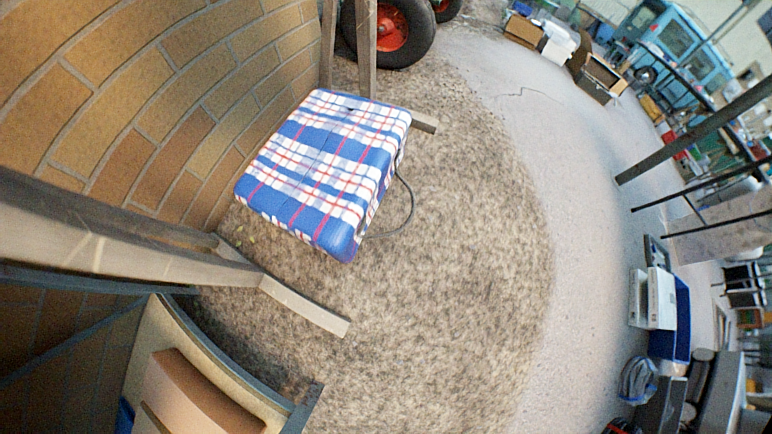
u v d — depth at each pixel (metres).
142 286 0.230
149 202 0.250
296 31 0.411
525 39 1.025
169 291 0.296
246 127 0.449
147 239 0.139
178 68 0.204
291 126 0.393
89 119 0.099
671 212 0.500
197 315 0.372
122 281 0.201
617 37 1.722
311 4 0.385
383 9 0.505
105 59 0.085
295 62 0.485
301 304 0.376
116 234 0.095
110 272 0.084
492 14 1.215
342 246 0.303
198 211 0.392
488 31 1.143
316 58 0.557
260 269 0.406
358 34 0.373
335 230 0.303
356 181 0.345
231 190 0.489
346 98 0.427
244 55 0.323
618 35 1.716
